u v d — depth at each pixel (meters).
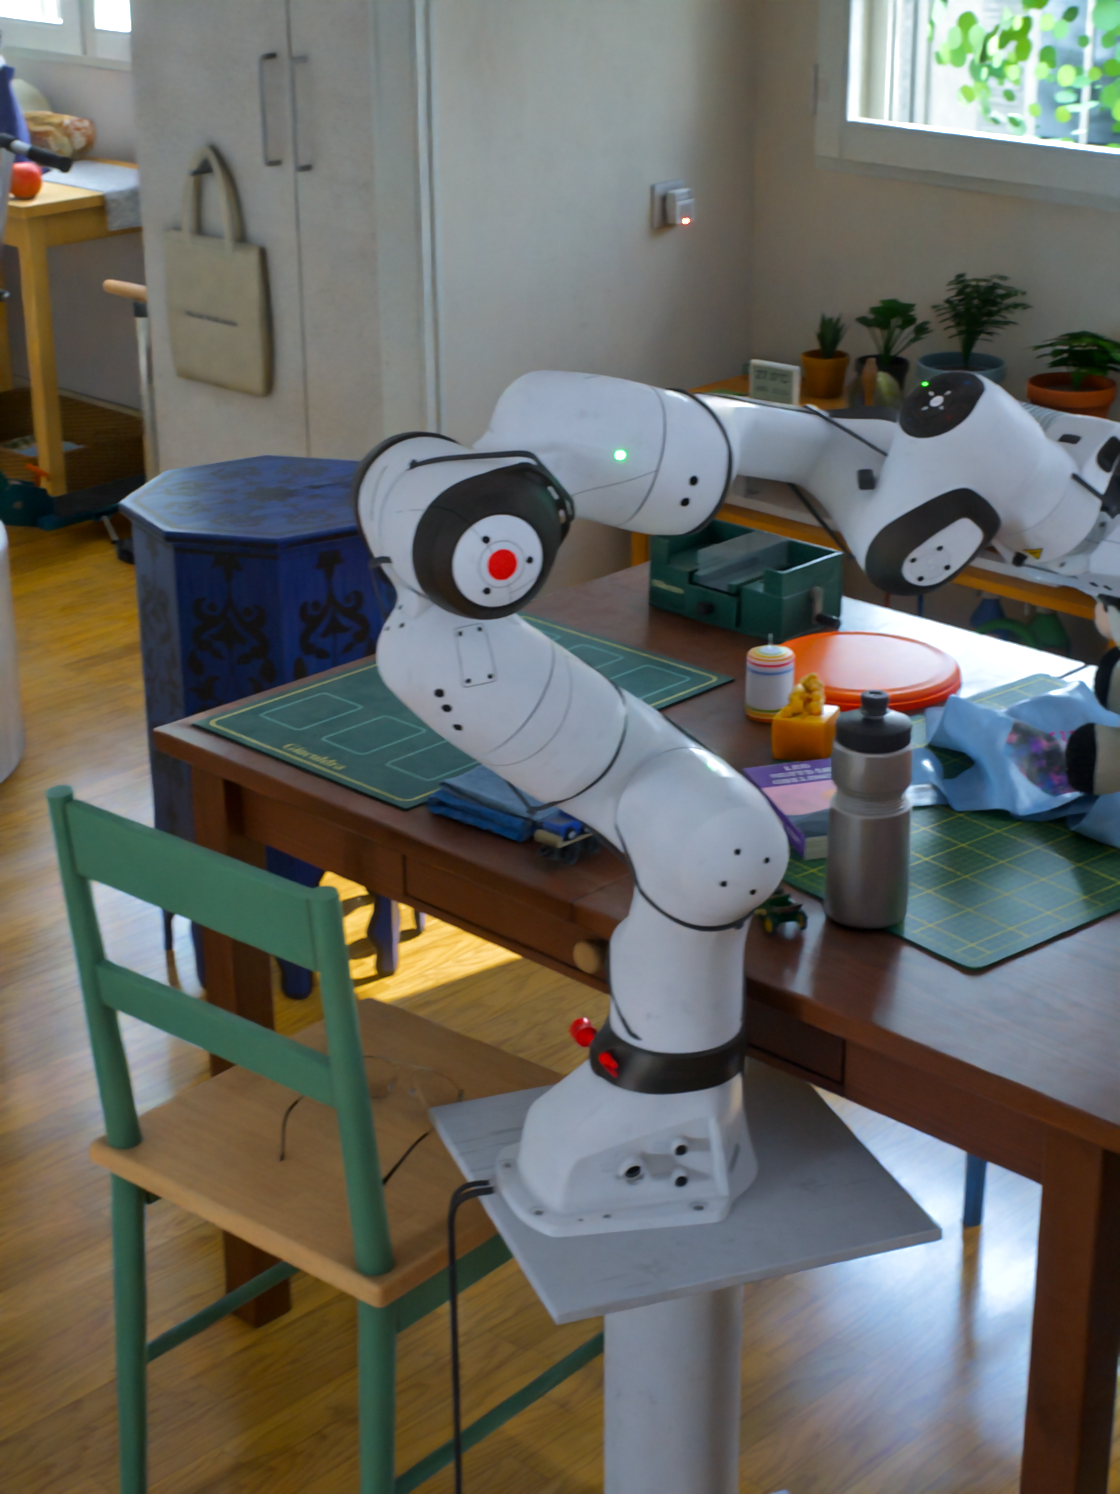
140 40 5.059
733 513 4.589
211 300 5.087
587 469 1.865
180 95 5.019
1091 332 4.263
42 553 5.713
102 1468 2.727
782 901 2.260
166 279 5.169
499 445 1.869
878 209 4.672
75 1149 3.335
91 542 5.786
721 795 1.961
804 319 4.867
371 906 4.007
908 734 2.196
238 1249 2.934
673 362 4.829
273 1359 2.905
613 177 4.578
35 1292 3.033
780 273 4.877
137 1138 2.470
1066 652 4.510
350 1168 2.213
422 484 1.838
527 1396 2.502
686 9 4.602
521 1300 3.009
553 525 1.826
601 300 4.639
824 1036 2.202
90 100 6.257
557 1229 2.081
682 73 4.638
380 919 3.741
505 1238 2.094
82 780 4.491
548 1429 2.783
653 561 3.052
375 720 2.726
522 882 2.357
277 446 5.114
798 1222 2.100
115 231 5.876
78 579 5.538
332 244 4.823
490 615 1.824
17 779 4.498
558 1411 2.812
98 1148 2.472
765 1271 2.041
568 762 1.941
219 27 4.878
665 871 1.969
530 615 3.039
